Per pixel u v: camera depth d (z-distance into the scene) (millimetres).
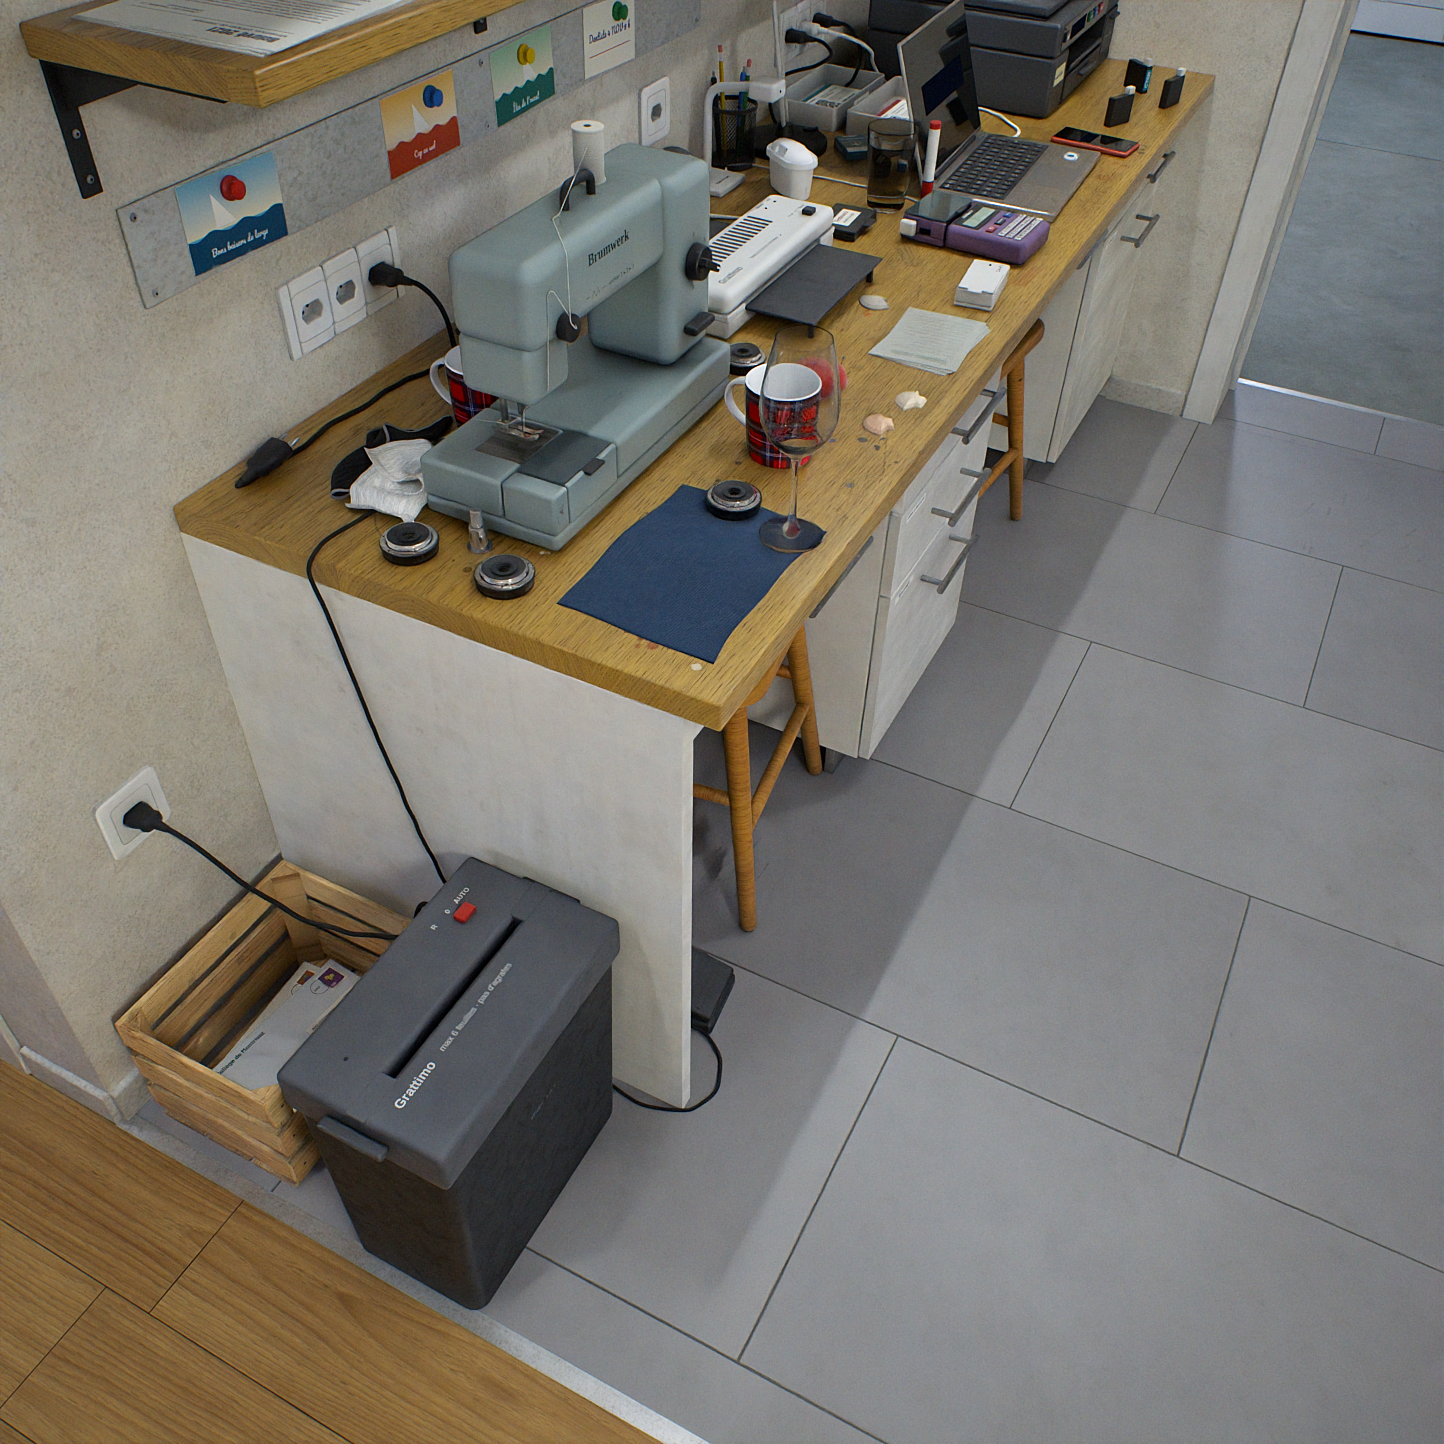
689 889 1424
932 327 1759
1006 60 2365
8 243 1145
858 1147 1679
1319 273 3713
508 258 1214
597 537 1388
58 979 1500
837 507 1440
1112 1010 1844
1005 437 2818
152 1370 1460
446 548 1367
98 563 1352
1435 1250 1595
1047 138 2332
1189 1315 1530
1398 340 3412
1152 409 3111
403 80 1518
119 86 1100
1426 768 2222
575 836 1437
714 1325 1510
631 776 1323
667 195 1370
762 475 1485
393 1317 1508
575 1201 1617
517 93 1705
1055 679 2373
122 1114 1676
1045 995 1860
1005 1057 1783
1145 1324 1521
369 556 1354
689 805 1331
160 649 1472
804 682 2005
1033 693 2343
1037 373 2694
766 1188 1635
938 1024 1820
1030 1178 1653
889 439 1550
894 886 2003
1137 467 2919
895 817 2111
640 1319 1513
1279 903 1995
